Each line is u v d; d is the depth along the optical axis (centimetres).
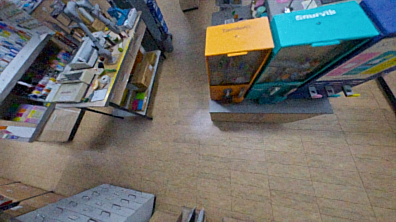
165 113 189.3
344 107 132.6
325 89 71.6
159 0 340.9
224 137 152.7
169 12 302.3
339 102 135.6
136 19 149.8
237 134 150.1
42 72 181.2
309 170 119.9
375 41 40.6
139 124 193.9
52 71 192.0
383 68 53.0
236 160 139.5
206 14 260.4
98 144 199.4
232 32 54.0
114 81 114.6
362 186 106.7
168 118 184.4
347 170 113.0
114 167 175.8
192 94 190.1
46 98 180.3
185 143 162.6
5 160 244.1
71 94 115.1
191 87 196.0
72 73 121.1
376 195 102.7
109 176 172.4
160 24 215.0
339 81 65.6
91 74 121.8
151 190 150.6
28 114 167.0
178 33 259.9
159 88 212.8
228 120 143.8
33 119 169.9
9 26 153.6
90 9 103.1
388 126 117.5
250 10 110.7
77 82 121.2
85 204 110.8
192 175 145.2
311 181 116.4
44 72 187.8
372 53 45.5
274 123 144.2
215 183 136.0
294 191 116.8
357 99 132.4
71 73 121.4
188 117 176.4
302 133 133.2
